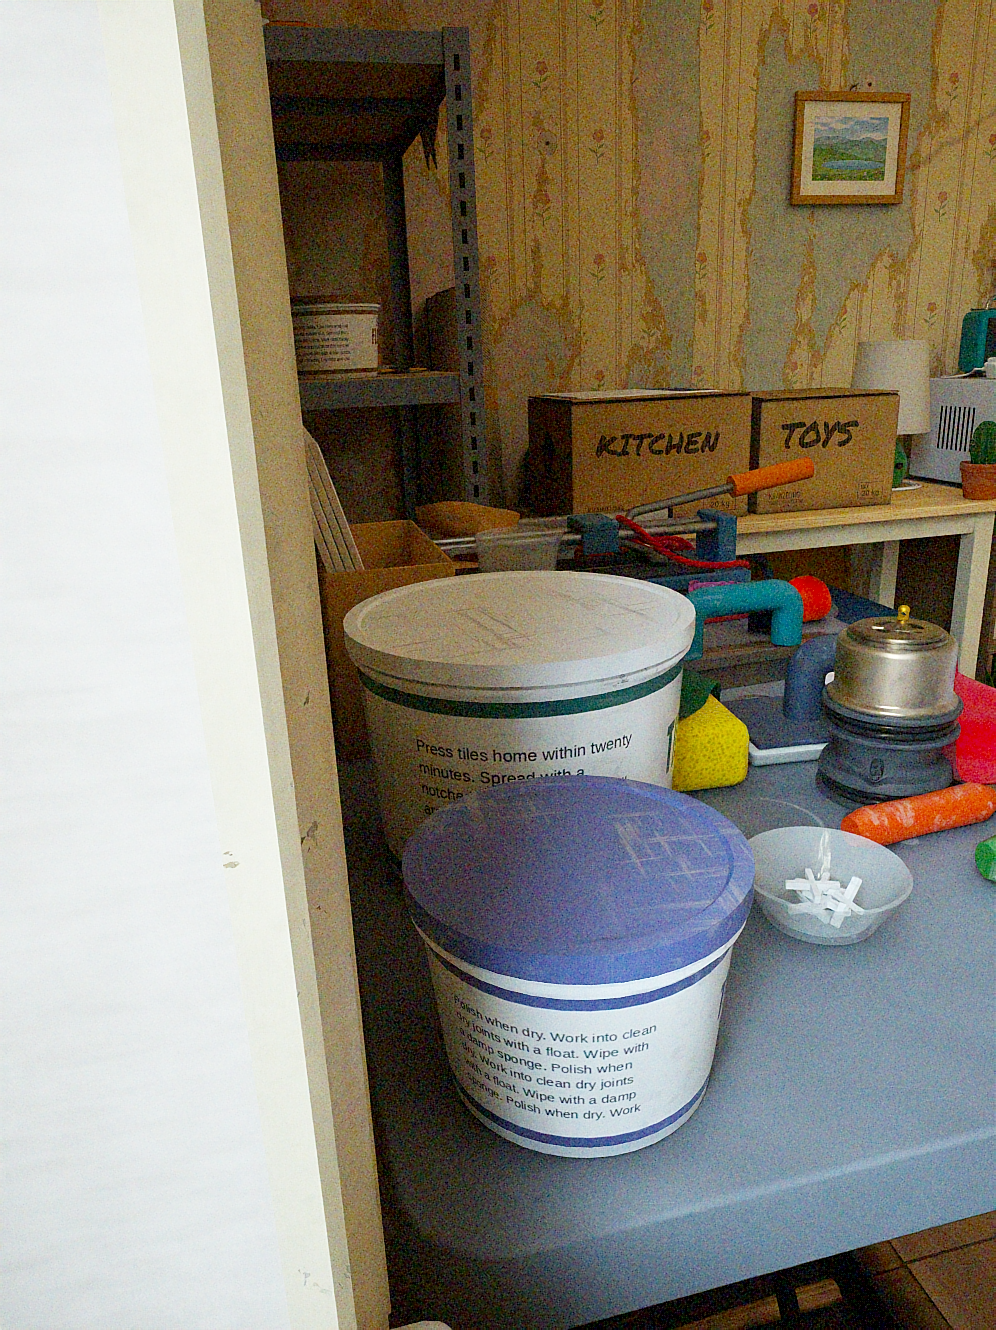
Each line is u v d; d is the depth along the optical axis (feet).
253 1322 0.603
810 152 7.405
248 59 0.527
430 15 6.547
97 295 0.414
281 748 0.504
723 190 7.379
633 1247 1.138
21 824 0.474
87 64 0.389
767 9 7.067
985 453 6.607
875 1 7.239
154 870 0.498
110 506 0.441
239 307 0.537
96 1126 0.534
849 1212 1.213
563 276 7.277
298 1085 0.559
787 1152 1.216
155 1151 0.548
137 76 0.394
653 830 1.345
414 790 1.725
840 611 6.850
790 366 7.939
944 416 7.741
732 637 3.352
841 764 2.132
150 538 0.449
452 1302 1.130
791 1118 1.269
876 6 7.252
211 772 0.490
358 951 1.665
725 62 7.105
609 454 6.047
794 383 7.992
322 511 2.282
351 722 2.432
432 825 1.372
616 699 1.621
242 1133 0.559
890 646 1.982
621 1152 1.215
